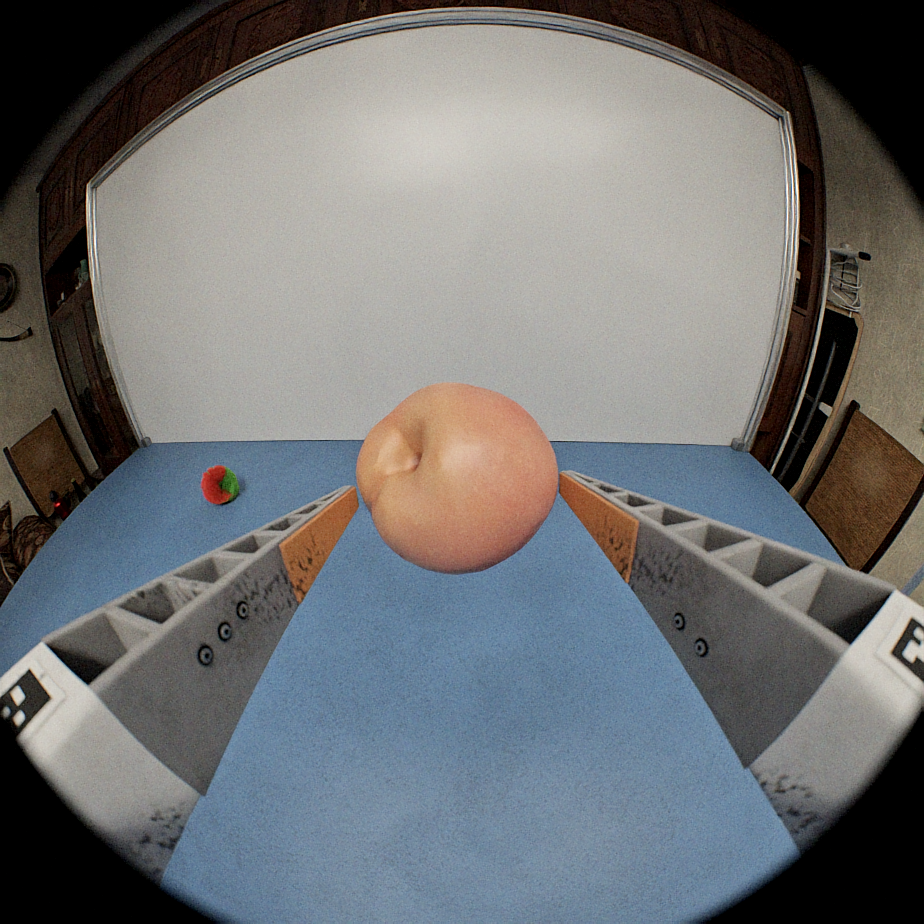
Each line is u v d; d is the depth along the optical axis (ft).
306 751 0.637
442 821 0.485
